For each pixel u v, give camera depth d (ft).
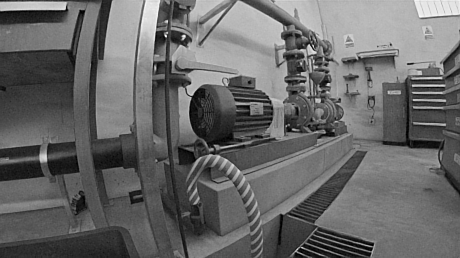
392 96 6.031
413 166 3.325
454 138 1.850
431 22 4.400
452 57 1.656
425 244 0.978
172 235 1.891
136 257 0.699
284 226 2.387
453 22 3.442
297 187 3.095
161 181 3.409
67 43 0.842
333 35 9.009
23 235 0.964
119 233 0.901
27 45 0.605
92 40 1.023
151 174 1.288
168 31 0.806
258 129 3.060
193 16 3.662
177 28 1.869
